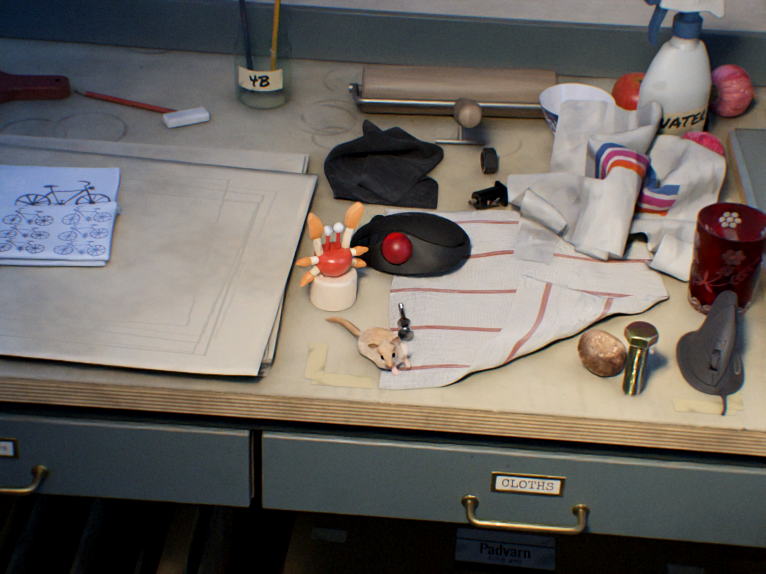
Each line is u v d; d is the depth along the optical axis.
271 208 1.649
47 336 1.444
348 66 1.978
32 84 1.859
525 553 1.982
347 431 1.460
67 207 1.597
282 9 1.951
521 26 1.944
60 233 1.563
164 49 1.994
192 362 1.418
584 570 1.963
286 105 1.883
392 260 1.563
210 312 1.484
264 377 1.435
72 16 1.977
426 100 1.825
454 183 1.745
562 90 1.813
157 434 1.470
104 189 1.650
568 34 1.947
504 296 1.560
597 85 1.961
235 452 1.478
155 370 1.437
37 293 1.500
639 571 1.966
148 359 1.420
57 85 1.861
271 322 1.474
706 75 1.738
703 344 1.450
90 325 1.461
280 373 1.441
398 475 1.482
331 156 1.733
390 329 1.504
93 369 1.435
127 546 2.088
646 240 1.661
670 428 1.405
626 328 1.399
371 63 1.988
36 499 1.976
